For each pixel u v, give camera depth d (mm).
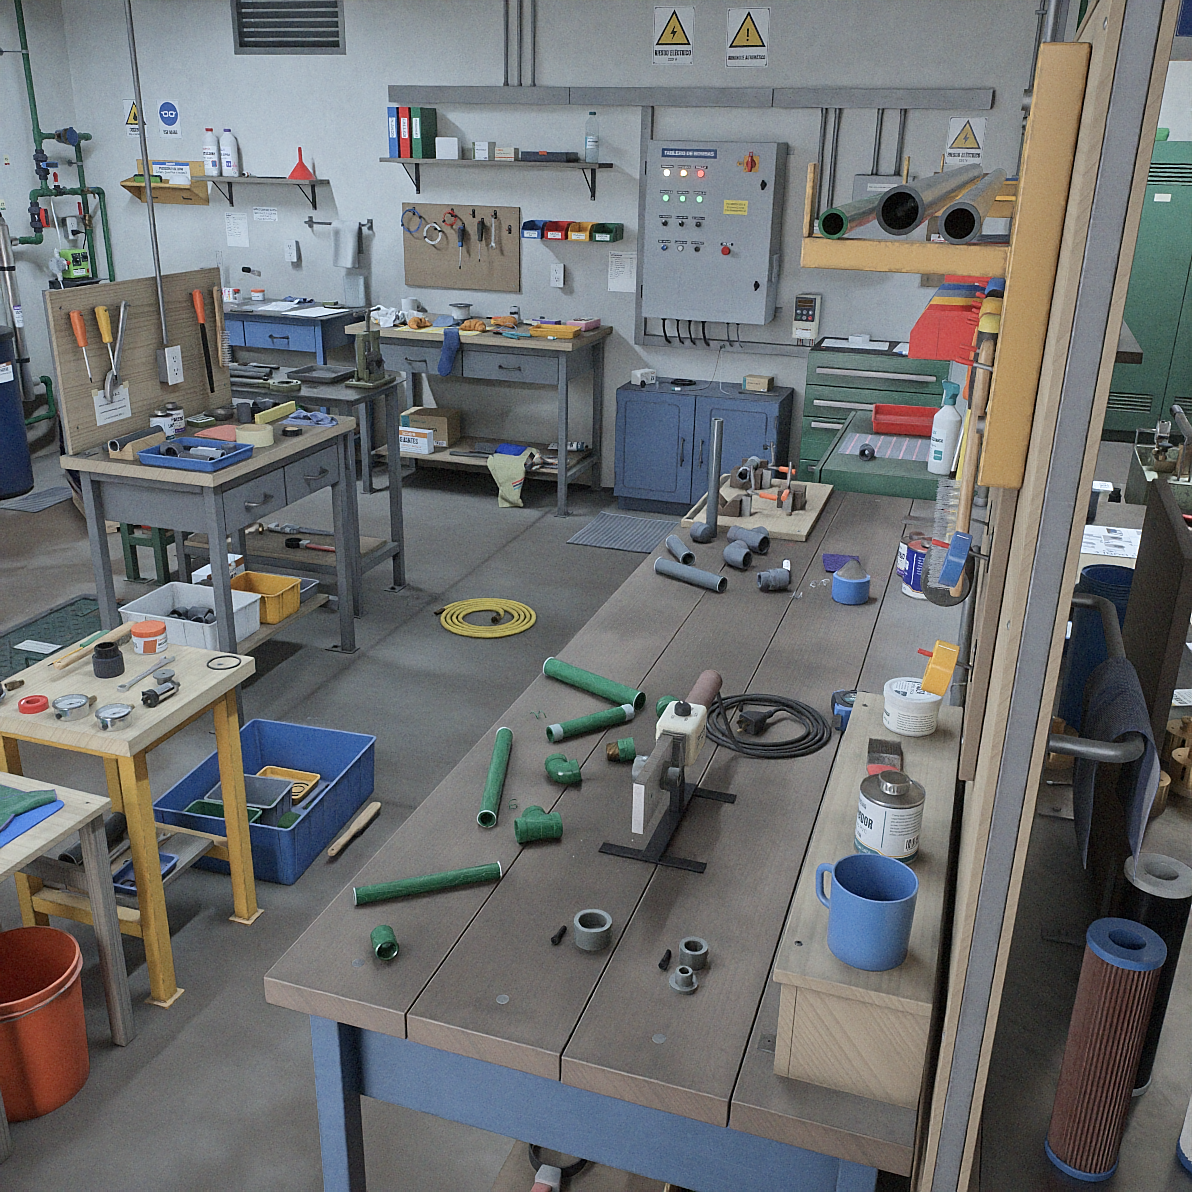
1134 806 1052
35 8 6252
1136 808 1044
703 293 5552
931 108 5155
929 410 3806
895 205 1166
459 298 6247
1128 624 1554
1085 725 1088
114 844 2701
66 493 6017
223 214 6526
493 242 6024
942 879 1267
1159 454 3411
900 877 1156
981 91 5072
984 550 1530
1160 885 1114
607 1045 1206
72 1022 2234
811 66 5325
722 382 5924
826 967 1128
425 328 5808
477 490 6241
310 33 6040
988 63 5099
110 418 3563
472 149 5813
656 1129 1280
